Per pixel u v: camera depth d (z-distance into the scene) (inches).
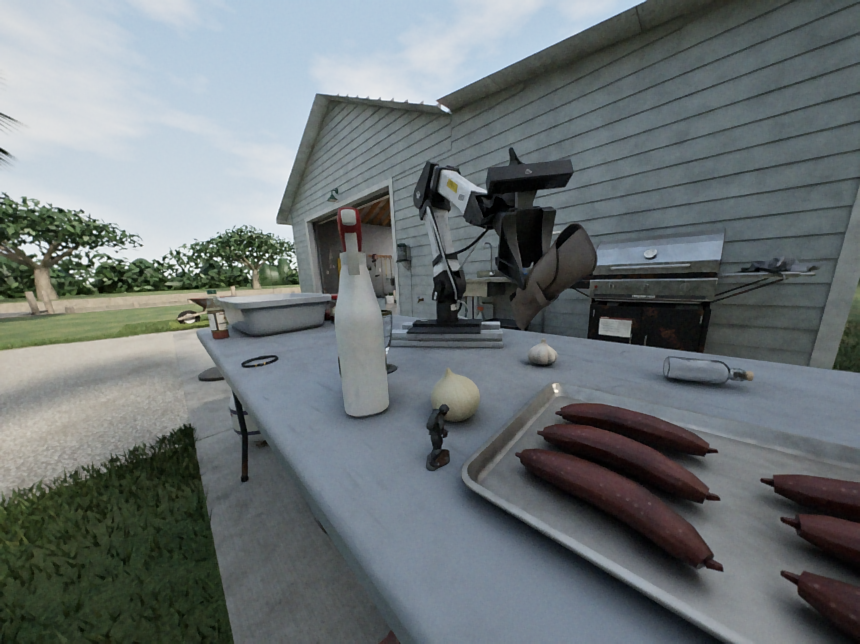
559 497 8.86
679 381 17.51
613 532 7.61
